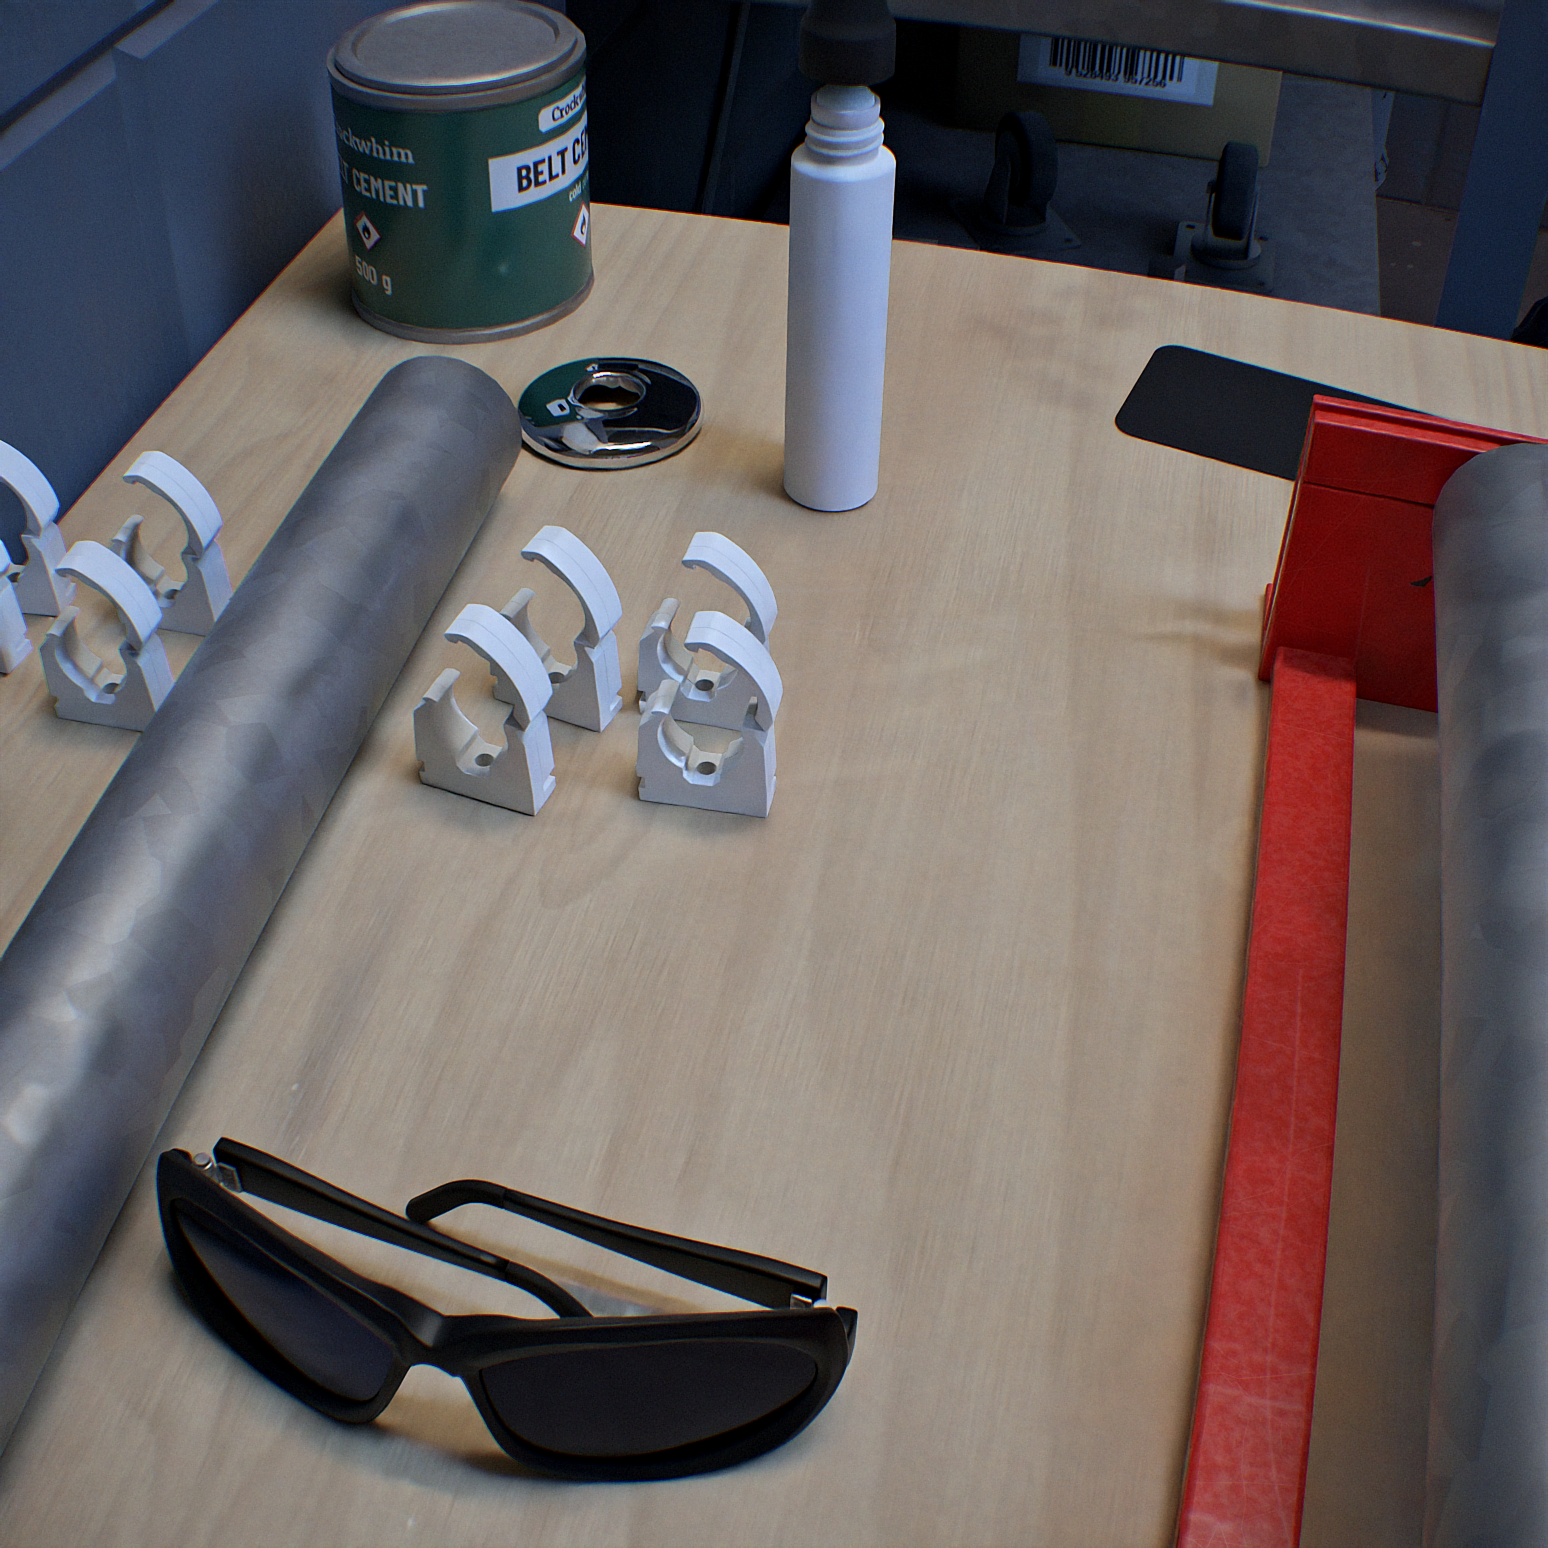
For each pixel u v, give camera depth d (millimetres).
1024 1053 451
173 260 662
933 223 1504
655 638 516
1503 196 815
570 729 530
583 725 530
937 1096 441
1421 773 524
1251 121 1580
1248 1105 422
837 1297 401
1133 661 556
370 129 631
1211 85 1566
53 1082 379
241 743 454
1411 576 514
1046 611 572
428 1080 441
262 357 675
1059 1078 445
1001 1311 399
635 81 1162
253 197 711
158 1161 384
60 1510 357
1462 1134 330
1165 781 519
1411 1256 408
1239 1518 349
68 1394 377
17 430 587
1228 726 536
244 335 687
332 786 483
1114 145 1623
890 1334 395
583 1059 447
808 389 578
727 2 1333
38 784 511
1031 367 675
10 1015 388
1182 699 544
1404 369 685
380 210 651
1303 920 463
